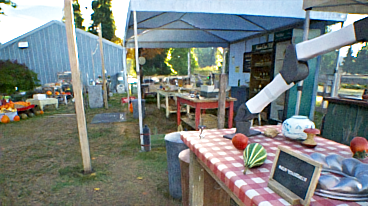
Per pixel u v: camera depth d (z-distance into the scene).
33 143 4.415
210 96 4.230
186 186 1.703
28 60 16.062
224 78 3.770
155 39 7.632
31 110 7.933
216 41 8.040
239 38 7.428
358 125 2.225
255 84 6.422
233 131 1.189
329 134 2.577
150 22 5.939
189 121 5.092
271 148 0.909
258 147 0.720
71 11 2.470
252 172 0.694
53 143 4.377
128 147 4.014
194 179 1.183
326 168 0.684
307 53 0.773
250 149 0.720
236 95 7.062
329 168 0.680
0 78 12.382
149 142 3.763
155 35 7.596
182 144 2.076
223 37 7.919
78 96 2.734
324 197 0.541
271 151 0.874
